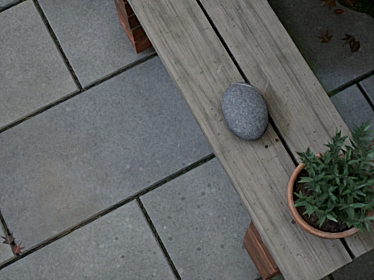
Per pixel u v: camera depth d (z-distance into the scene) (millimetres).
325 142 1107
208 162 1538
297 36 1627
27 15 1667
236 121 1084
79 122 1577
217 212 1502
